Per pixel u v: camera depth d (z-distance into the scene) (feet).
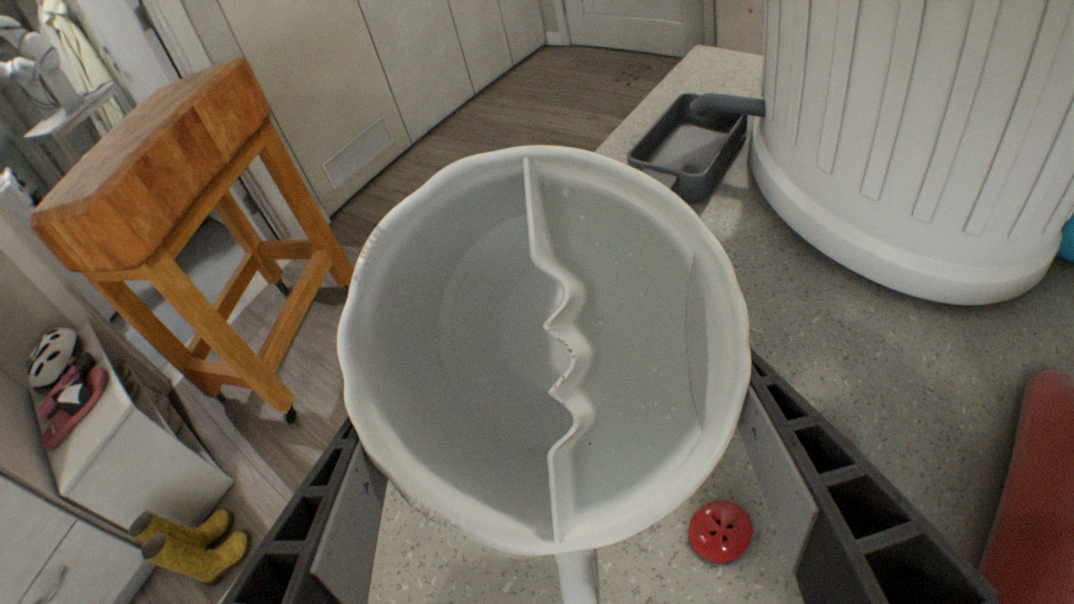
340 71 5.925
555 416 0.581
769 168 1.081
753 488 0.752
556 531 0.365
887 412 0.775
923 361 0.817
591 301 0.366
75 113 4.946
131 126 3.195
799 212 1.005
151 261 2.952
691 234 0.349
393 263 0.386
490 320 0.592
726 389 0.359
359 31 5.895
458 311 0.573
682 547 0.717
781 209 1.063
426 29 6.802
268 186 5.640
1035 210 0.650
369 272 0.367
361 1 5.708
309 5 5.133
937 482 0.674
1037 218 0.671
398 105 6.968
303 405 4.771
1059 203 0.640
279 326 4.428
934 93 0.614
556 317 0.353
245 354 3.939
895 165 0.751
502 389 0.587
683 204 0.336
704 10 7.097
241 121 3.594
